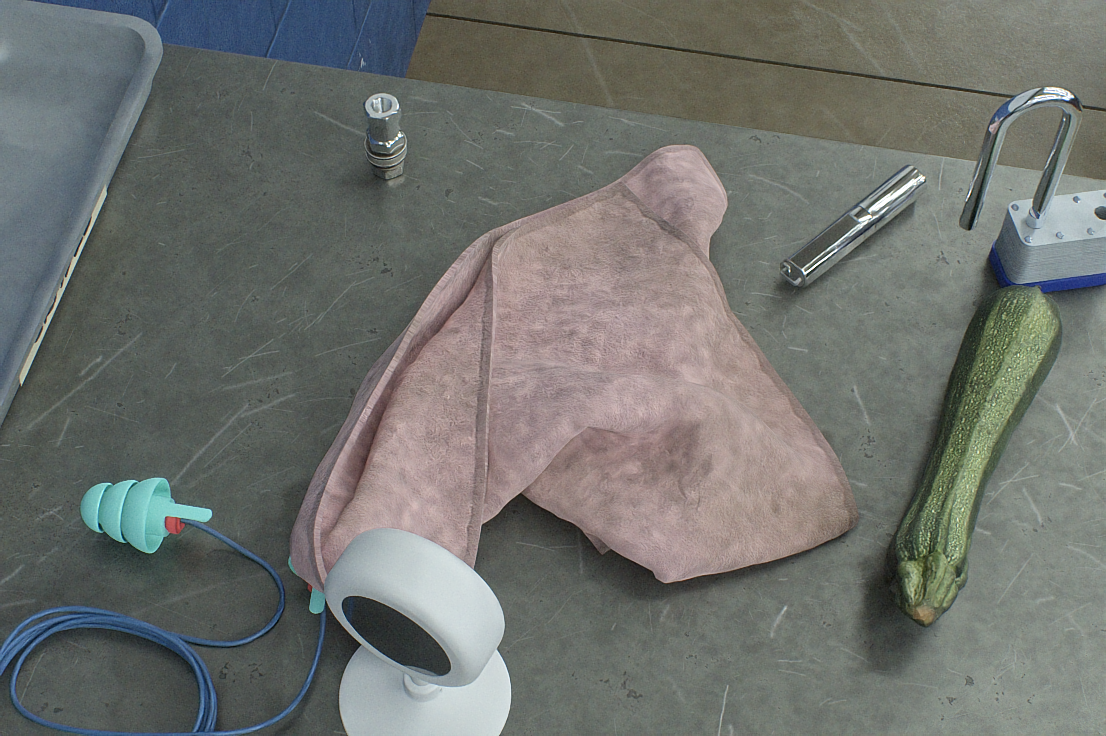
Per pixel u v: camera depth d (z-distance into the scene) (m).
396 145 0.807
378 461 0.695
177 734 0.649
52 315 0.770
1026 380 0.722
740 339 0.763
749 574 0.704
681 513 0.691
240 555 0.708
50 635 0.687
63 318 0.775
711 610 0.695
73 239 0.763
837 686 0.677
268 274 0.790
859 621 0.693
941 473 0.704
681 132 0.841
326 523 0.680
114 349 0.766
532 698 0.673
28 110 0.843
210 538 0.712
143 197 0.816
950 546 0.676
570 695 0.674
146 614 0.692
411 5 1.991
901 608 0.668
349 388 0.755
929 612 0.657
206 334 0.771
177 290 0.785
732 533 0.693
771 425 0.741
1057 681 0.678
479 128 0.842
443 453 0.708
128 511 0.688
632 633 0.689
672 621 0.692
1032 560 0.709
